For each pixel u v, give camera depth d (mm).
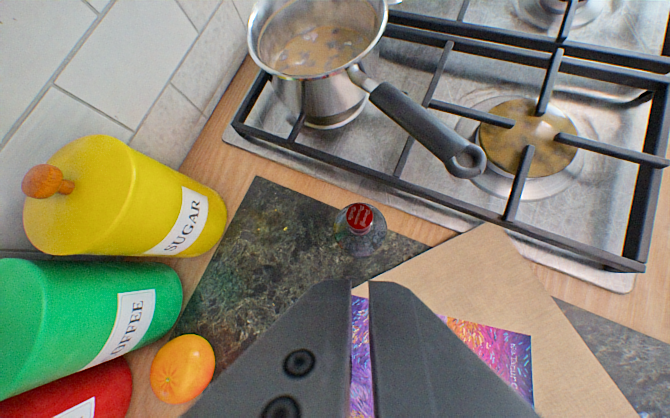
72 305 179
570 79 282
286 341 62
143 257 314
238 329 268
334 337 63
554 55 256
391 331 64
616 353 213
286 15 279
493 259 243
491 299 235
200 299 284
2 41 168
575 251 217
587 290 231
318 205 292
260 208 303
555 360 215
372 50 224
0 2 161
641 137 254
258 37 258
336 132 312
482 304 235
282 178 313
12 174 196
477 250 247
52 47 190
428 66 317
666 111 230
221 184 325
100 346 200
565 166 237
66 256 253
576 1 268
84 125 226
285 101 271
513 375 217
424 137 178
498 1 327
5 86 176
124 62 236
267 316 267
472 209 234
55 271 184
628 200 240
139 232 195
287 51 308
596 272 228
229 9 321
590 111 269
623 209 239
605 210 241
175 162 333
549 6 304
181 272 300
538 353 218
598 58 264
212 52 322
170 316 269
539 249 241
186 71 298
